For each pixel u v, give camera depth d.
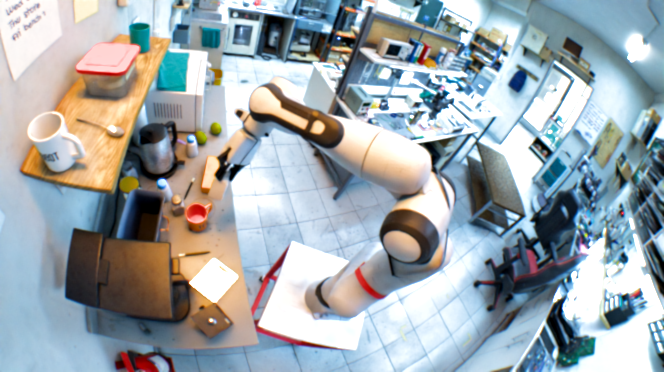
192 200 0.791
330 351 0.776
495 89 3.767
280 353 0.742
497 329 0.587
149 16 1.206
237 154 0.614
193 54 1.285
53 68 0.383
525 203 2.106
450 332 0.777
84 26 0.517
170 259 0.370
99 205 0.573
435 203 0.306
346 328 0.509
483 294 1.034
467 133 2.049
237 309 0.485
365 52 1.716
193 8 2.813
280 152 2.305
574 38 2.089
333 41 4.290
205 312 0.377
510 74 3.456
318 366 0.668
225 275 0.566
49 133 0.294
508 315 0.674
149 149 0.744
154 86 0.940
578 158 1.492
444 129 1.982
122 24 0.818
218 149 1.061
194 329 0.384
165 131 0.802
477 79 4.304
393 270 0.340
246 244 1.395
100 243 0.319
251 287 1.124
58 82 0.407
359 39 1.819
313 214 1.751
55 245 0.272
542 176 2.398
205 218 0.667
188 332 0.368
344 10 3.996
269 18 4.336
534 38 2.825
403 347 0.753
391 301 1.123
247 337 0.406
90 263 0.268
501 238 1.606
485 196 2.018
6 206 0.153
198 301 0.473
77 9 0.460
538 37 2.742
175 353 0.568
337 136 0.400
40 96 0.332
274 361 0.682
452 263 1.403
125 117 0.461
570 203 0.894
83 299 0.187
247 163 0.668
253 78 3.452
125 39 0.769
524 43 3.033
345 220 1.751
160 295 0.290
